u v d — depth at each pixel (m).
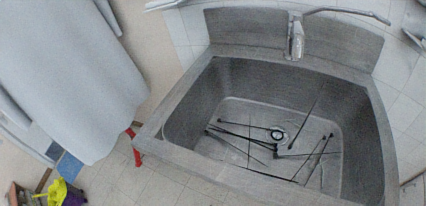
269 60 0.338
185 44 0.514
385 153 0.137
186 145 0.389
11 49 0.195
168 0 0.262
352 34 0.195
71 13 0.312
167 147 0.268
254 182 0.197
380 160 0.144
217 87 0.460
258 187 0.192
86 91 0.473
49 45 0.298
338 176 0.270
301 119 0.385
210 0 0.335
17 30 0.187
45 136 1.481
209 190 1.037
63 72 0.378
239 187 0.199
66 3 0.279
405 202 0.252
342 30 0.208
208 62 0.392
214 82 0.440
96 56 0.458
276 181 0.189
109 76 0.532
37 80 0.303
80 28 0.366
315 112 0.365
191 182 1.103
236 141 0.405
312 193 0.163
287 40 0.290
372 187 0.147
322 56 0.298
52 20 0.265
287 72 0.332
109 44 0.484
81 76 0.428
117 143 1.531
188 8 0.383
